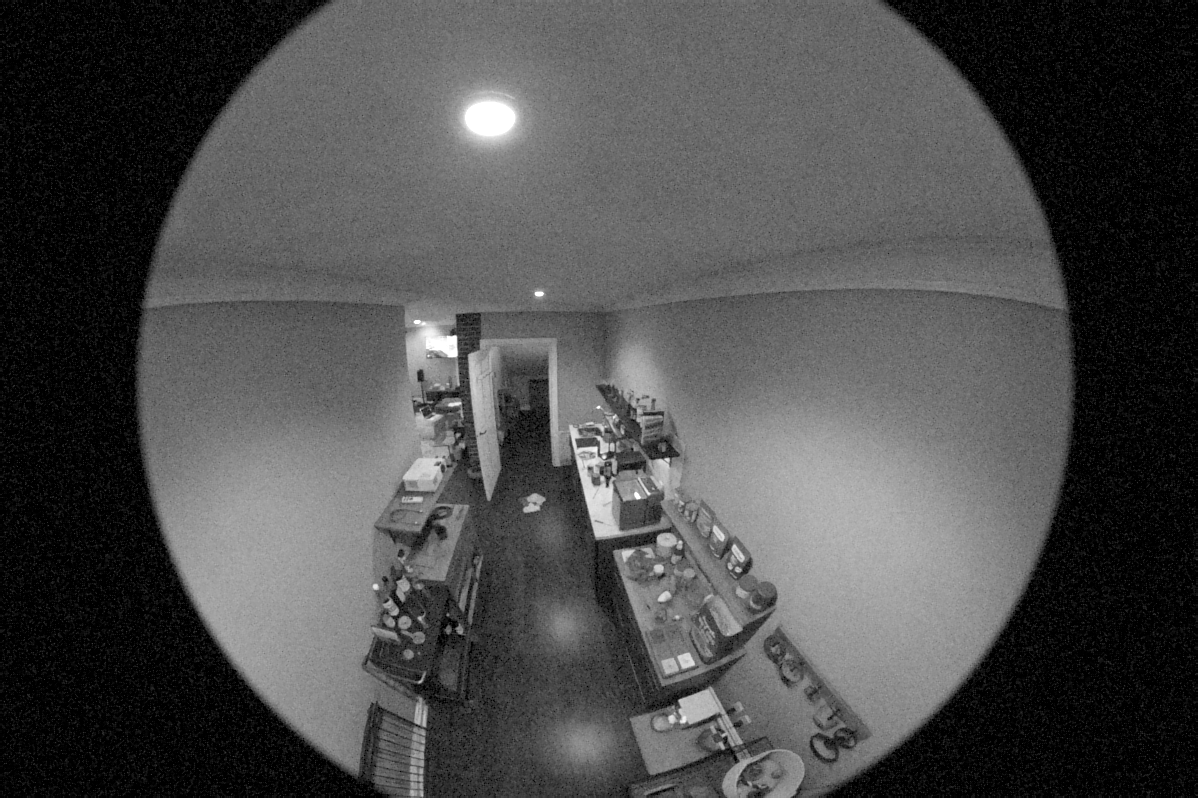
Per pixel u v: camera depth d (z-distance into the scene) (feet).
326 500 2.411
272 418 1.614
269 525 1.177
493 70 0.446
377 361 4.324
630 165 1.162
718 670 2.737
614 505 6.135
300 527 1.710
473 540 6.540
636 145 0.971
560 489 12.037
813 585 2.002
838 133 0.512
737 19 0.207
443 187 1.210
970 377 0.742
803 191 1.065
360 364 3.732
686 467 5.469
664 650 2.933
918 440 1.215
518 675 3.649
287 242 1.042
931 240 0.804
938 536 0.792
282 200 0.572
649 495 5.712
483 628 4.816
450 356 22.867
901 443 1.386
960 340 0.820
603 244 2.748
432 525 5.486
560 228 2.218
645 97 0.636
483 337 12.007
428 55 0.289
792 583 2.324
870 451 1.711
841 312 2.041
